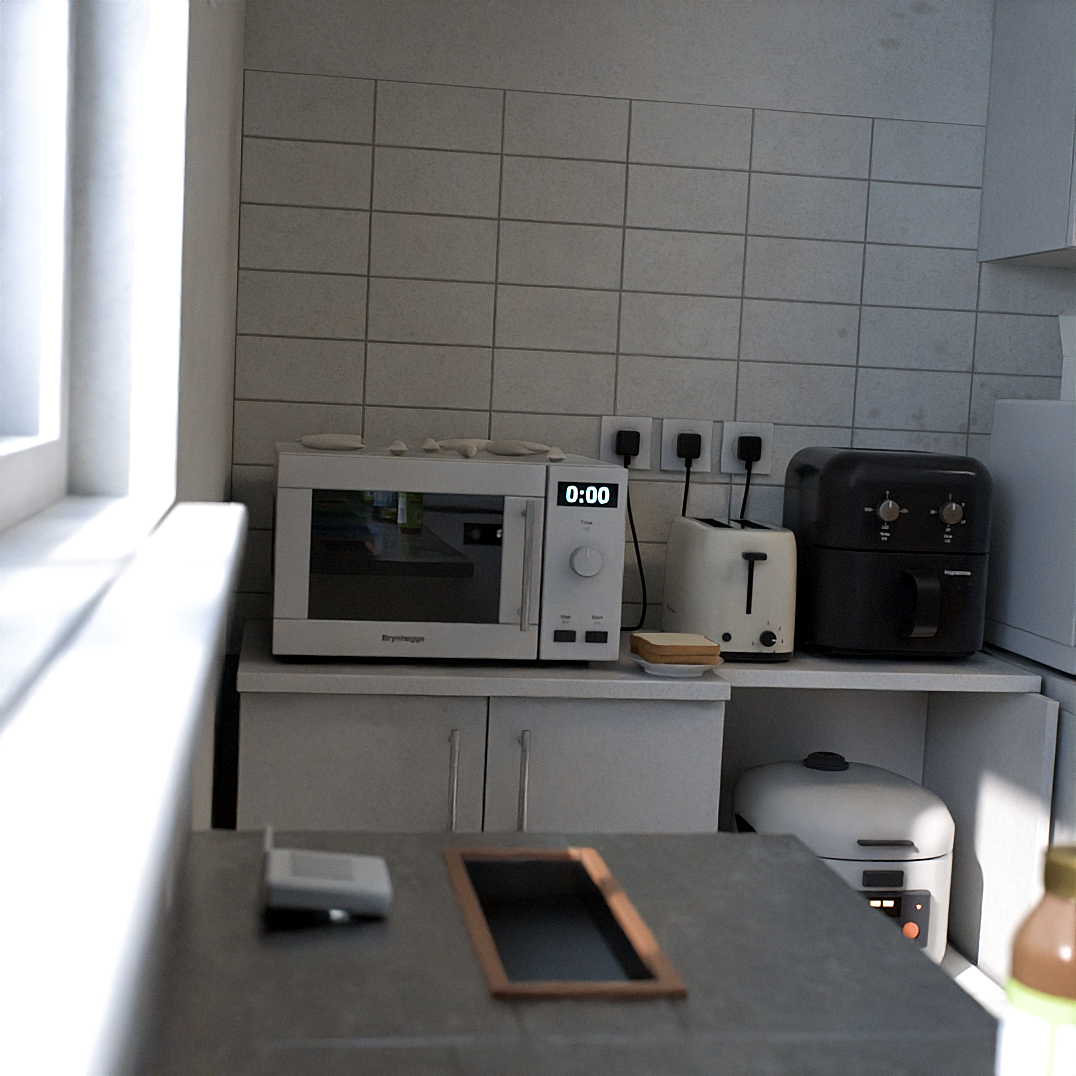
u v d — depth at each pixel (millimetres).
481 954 979
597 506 2225
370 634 2191
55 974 249
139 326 1110
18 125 1043
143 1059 780
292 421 2560
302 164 2523
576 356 2617
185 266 1180
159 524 1001
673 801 2234
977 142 2682
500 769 2193
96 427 1112
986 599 2652
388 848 1208
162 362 1115
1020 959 720
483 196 2570
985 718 2523
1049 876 718
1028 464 2520
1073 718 2323
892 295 2686
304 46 2508
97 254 1101
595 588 2236
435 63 2541
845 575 2404
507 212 2577
